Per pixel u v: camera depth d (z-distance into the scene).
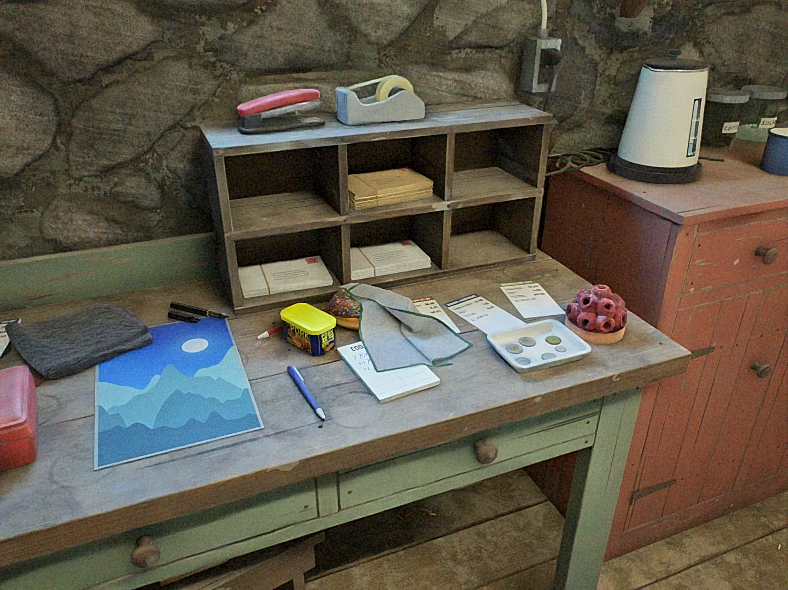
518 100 1.387
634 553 1.581
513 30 1.304
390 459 0.927
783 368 1.471
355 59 1.218
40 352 0.973
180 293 1.185
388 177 1.193
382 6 1.174
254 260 1.246
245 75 1.156
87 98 1.069
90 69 1.049
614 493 1.195
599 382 0.953
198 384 0.929
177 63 1.093
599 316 1.021
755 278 1.285
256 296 1.139
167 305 1.144
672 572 1.536
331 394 0.912
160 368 0.965
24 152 1.061
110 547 0.805
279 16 1.120
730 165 1.367
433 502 1.728
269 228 1.056
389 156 1.257
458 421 0.874
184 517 0.829
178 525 0.831
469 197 1.186
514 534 1.634
